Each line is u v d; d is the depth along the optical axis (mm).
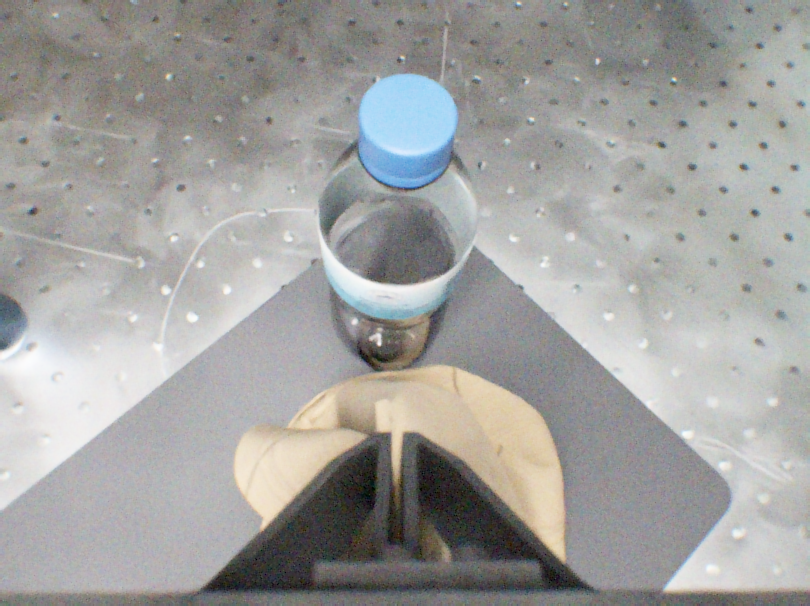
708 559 336
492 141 434
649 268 401
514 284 390
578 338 381
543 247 404
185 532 329
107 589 318
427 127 181
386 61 458
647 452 353
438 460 118
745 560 337
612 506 342
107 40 456
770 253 408
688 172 430
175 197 409
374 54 460
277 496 187
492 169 425
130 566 322
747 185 428
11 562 321
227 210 406
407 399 148
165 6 470
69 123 428
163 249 394
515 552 105
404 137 180
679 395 370
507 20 477
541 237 407
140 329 374
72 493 334
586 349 379
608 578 328
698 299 394
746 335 386
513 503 300
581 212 415
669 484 347
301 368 365
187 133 428
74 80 442
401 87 186
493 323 380
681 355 379
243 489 204
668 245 408
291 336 372
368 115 182
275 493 187
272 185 415
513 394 358
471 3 483
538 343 376
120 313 377
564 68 461
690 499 344
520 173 425
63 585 318
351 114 439
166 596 59
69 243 394
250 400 357
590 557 331
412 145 179
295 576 112
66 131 425
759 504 348
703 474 350
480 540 114
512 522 104
